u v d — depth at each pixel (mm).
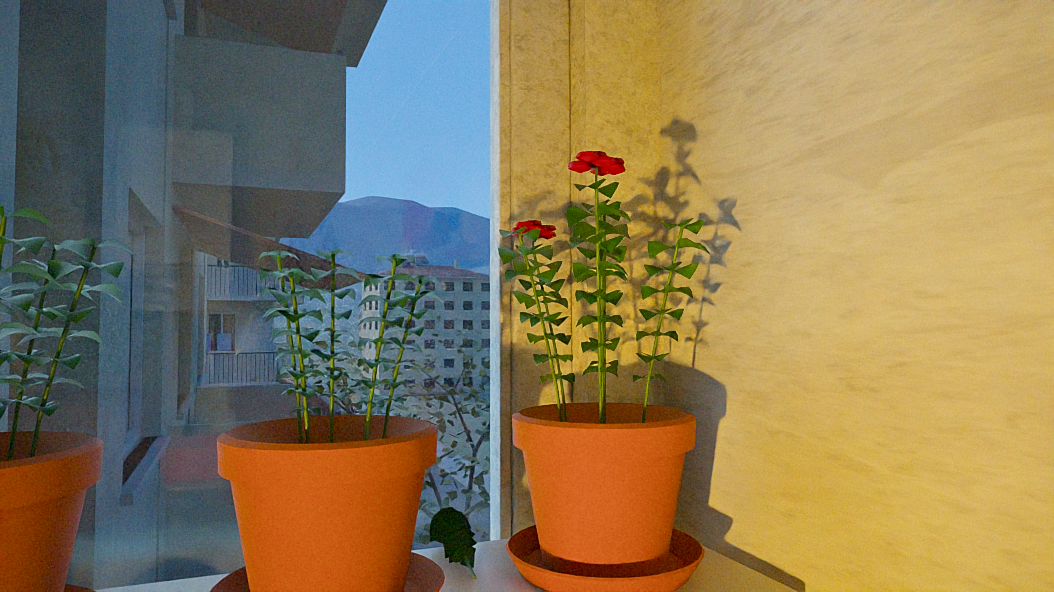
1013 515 370
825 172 492
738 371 575
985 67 387
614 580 459
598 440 469
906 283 431
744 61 573
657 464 484
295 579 408
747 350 565
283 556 408
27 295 364
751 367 560
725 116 595
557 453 479
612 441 468
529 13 673
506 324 657
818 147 498
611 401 654
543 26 678
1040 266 359
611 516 479
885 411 444
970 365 393
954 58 404
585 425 474
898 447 435
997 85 381
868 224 458
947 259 406
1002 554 375
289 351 421
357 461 402
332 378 454
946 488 405
